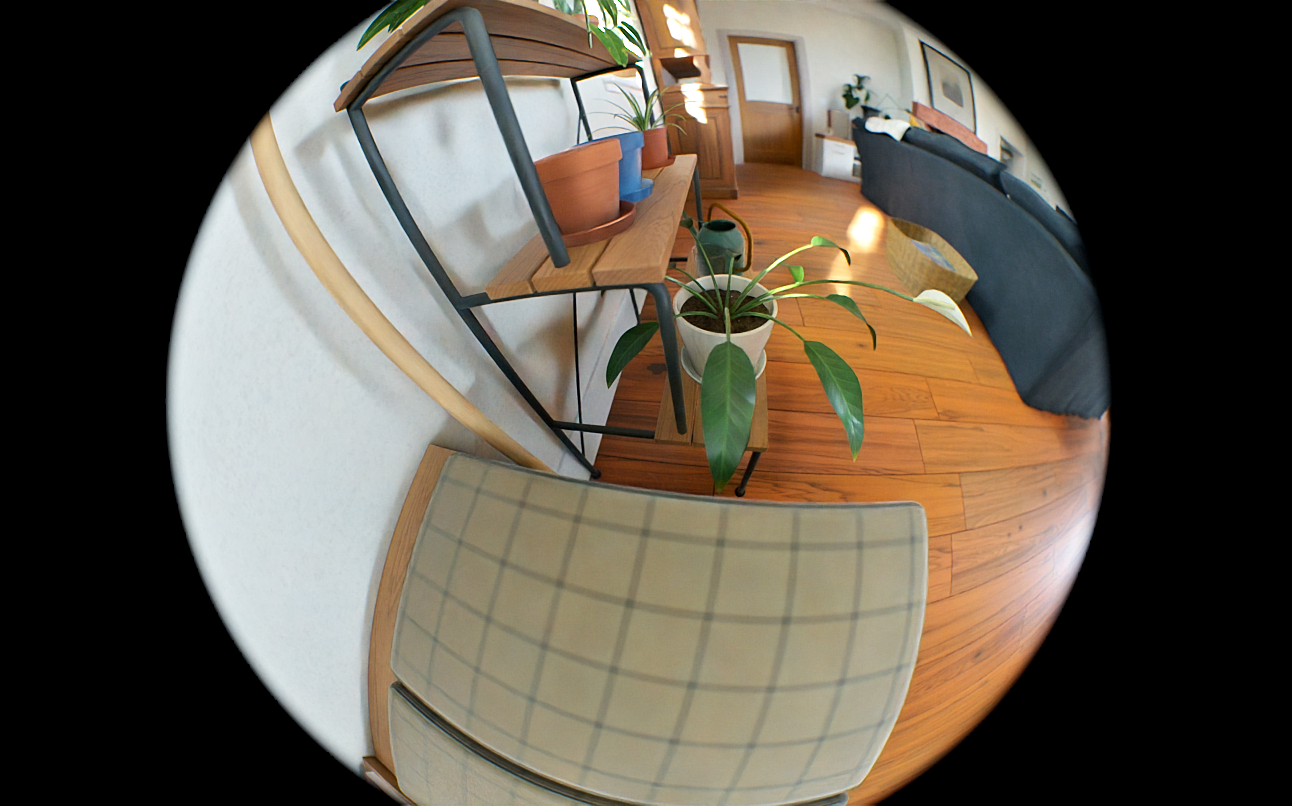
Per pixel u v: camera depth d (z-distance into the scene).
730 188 1.767
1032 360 0.377
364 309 0.151
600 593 0.160
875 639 0.097
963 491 0.462
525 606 0.159
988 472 0.443
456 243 0.312
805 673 0.101
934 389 0.673
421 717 0.086
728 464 0.223
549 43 0.156
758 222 1.522
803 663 0.106
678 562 0.165
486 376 0.415
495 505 0.210
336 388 0.182
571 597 0.161
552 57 0.208
